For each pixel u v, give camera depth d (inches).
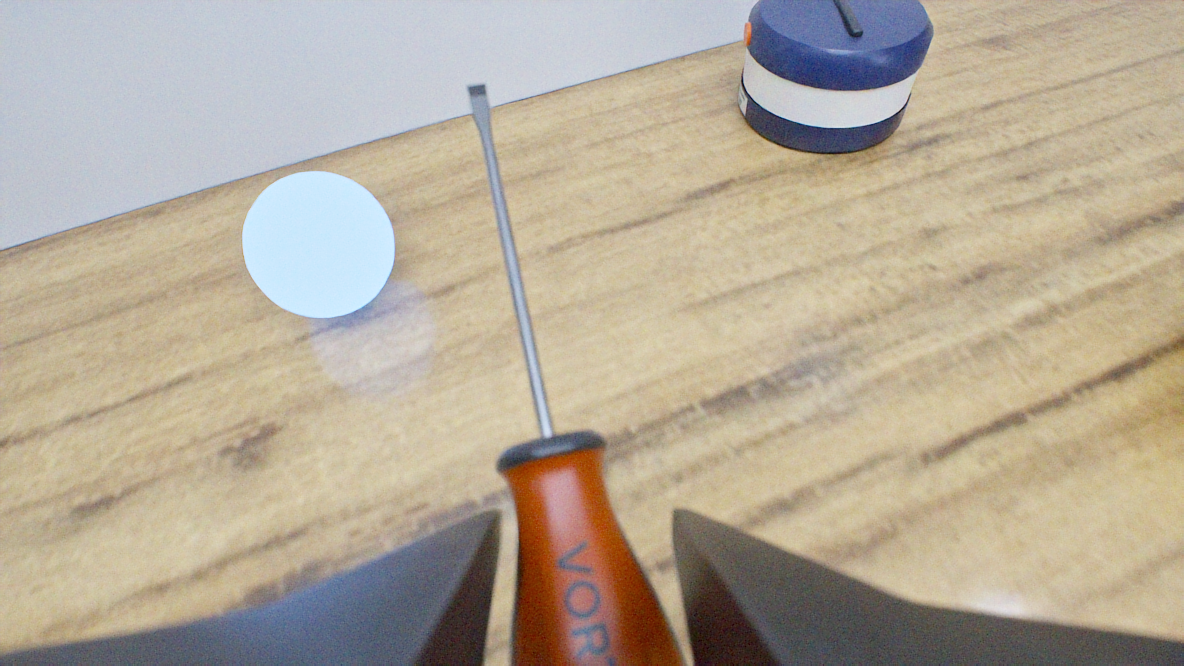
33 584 8.19
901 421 8.88
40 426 9.82
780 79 11.93
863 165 12.46
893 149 12.72
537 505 3.42
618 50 14.75
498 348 10.19
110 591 8.08
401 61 13.01
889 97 11.78
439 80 13.64
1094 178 11.80
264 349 10.51
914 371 9.38
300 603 2.19
